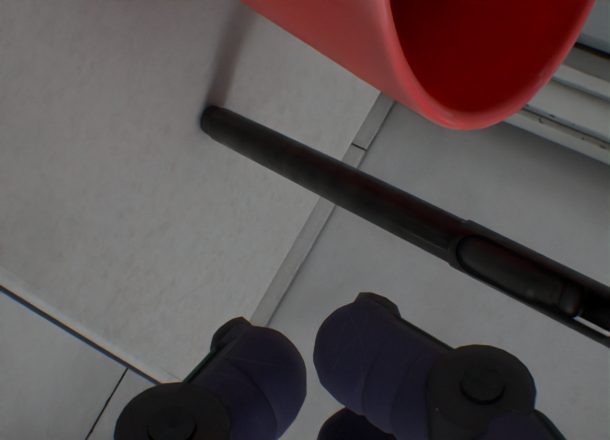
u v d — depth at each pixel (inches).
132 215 11.52
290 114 13.09
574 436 59.78
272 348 4.40
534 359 62.77
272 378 4.32
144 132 11.23
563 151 67.54
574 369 61.41
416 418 3.88
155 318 12.41
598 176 65.73
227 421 4.07
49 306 11.01
